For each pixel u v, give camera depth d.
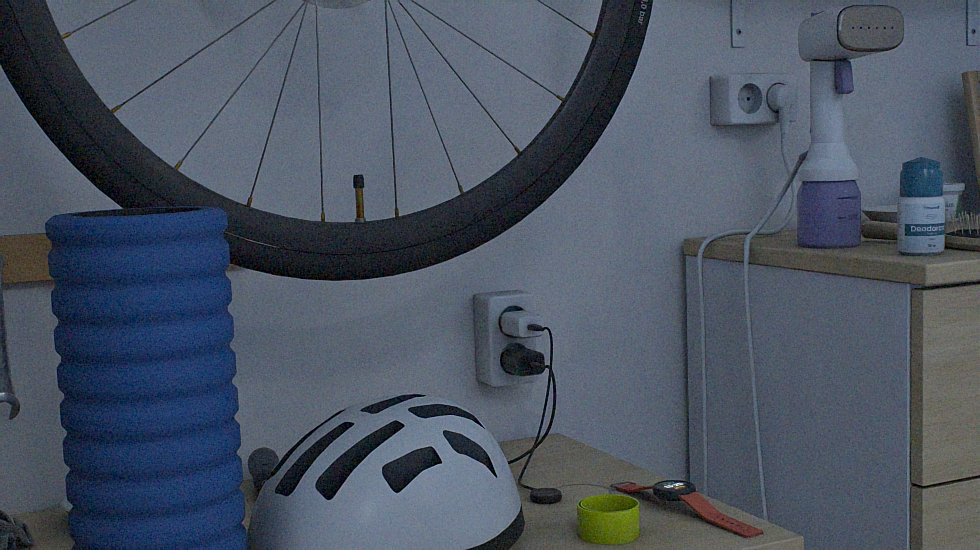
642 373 1.688
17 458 1.363
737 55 1.705
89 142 1.108
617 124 1.637
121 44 1.369
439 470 1.091
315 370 1.495
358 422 1.124
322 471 1.077
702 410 1.638
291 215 1.466
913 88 1.838
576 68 1.604
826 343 1.432
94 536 0.977
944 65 1.859
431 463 1.102
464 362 1.576
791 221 1.768
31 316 1.356
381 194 1.510
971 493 1.346
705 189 1.703
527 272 1.601
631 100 1.642
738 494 1.613
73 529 0.996
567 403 1.644
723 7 1.688
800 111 1.757
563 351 1.634
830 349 1.427
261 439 1.475
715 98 1.679
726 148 1.711
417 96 1.517
